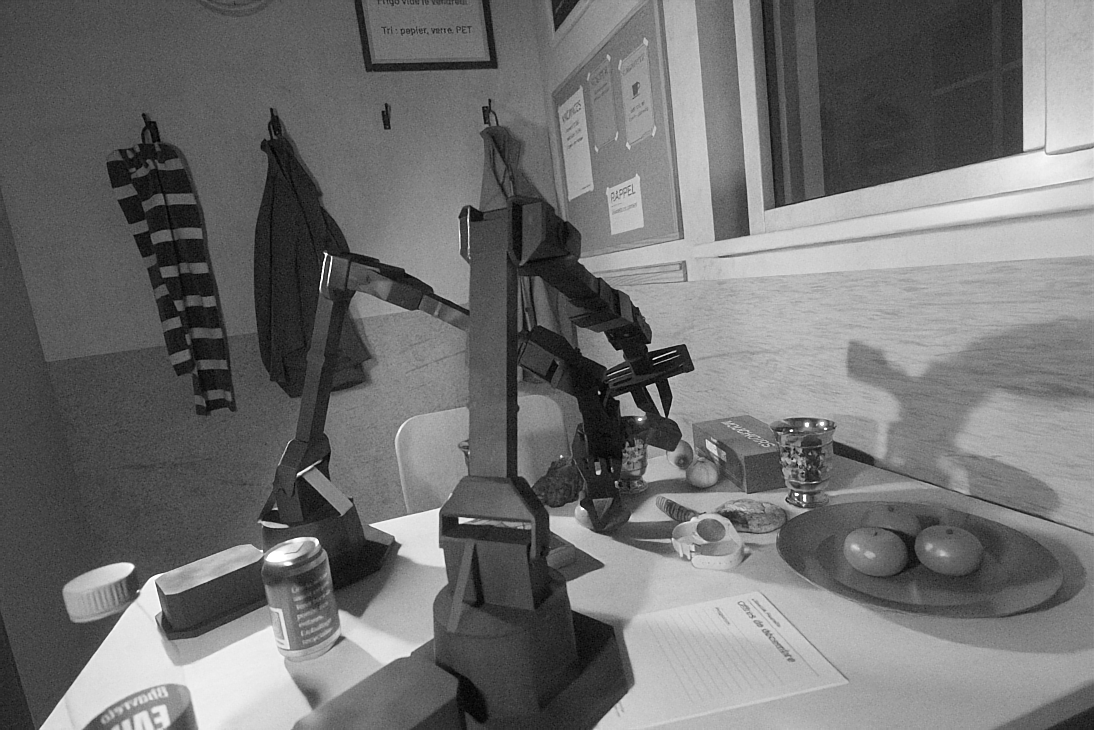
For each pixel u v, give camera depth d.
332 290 0.736
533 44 2.060
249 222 1.857
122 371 1.798
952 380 0.817
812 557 0.674
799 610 0.595
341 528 0.804
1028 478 0.743
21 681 1.389
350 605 0.721
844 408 1.012
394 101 1.945
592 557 0.761
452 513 0.537
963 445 0.818
